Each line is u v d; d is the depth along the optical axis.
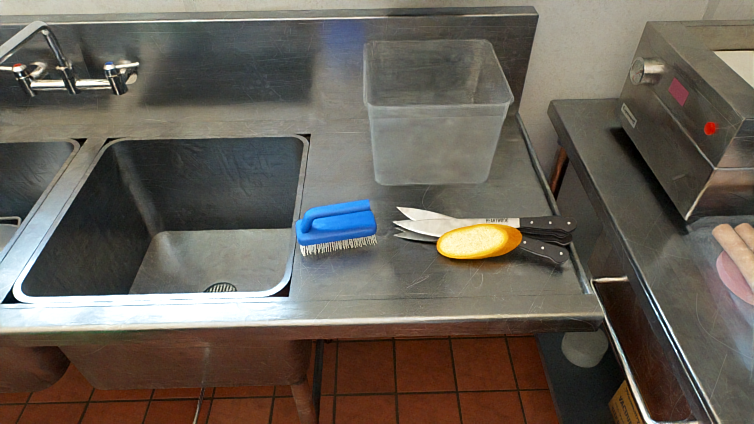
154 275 1.312
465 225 0.950
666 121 0.994
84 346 0.959
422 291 0.870
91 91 1.196
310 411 1.211
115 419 1.622
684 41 0.985
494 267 0.909
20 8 1.130
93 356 0.985
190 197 1.343
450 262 0.918
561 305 0.832
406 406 1.646
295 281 0.889
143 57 1.139
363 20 1.093
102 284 1.155
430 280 0.888
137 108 1.232
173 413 1.634
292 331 0.823
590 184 1.078
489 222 0.945
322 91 1.212
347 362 1.764
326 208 0.901
